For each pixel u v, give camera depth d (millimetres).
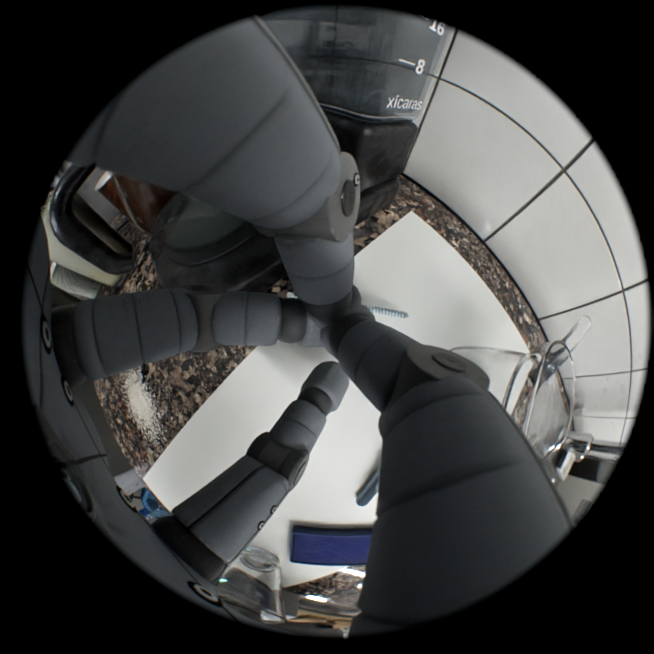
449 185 165
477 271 174
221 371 136
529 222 110
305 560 82
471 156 112
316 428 74
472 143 98
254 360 139
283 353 142
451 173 149
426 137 130
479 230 178
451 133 105
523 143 54
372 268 162
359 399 138
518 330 163
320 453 126
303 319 69
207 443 119
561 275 104
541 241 110
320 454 126
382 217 178
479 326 158
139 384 122
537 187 76
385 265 163
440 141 123
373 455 128
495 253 179
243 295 61
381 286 159
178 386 128
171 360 133
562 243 85
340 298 57
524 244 133
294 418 73
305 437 67
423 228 178
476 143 95
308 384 95
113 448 189
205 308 51
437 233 178
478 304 163
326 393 91
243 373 136
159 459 104
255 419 129
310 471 122
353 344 51
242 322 58
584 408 102
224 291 58
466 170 131
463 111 73
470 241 183
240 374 136
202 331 52
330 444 128
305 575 78
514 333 160
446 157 136
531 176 73
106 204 129
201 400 128
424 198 192
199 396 129
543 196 76
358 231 171
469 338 154
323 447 127
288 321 66
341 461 125
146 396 120
